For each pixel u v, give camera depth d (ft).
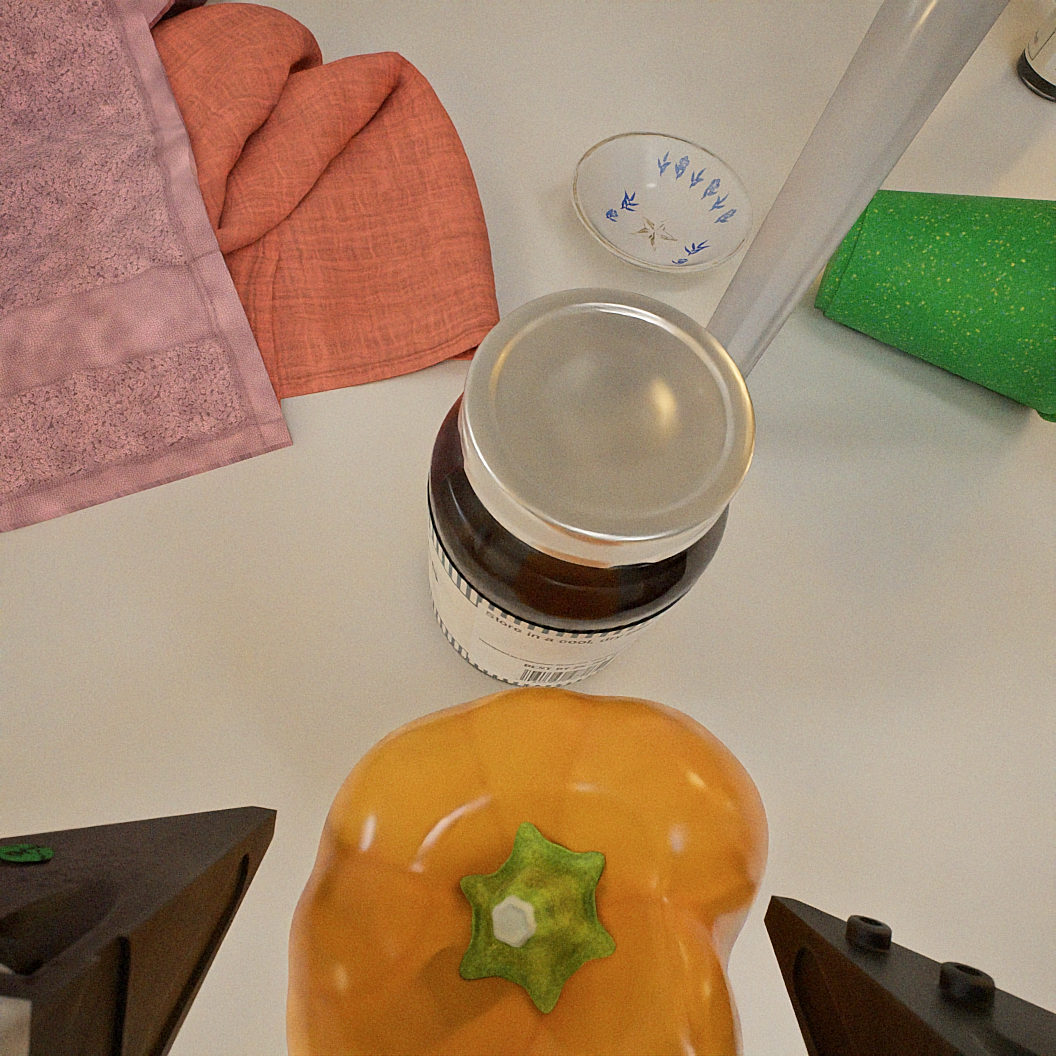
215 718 0.747
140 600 0.778
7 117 0.912
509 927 0.289
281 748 0.745
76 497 0.794
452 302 0.918
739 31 1.236
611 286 1.006
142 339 0.824
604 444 0.456
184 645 0.768
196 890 0.267
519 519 0.449
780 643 0.853
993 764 0.835
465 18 1.161
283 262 0.911
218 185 0.869
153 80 0.942
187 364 0.837
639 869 0.340
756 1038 0.707
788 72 1.215
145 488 0.818
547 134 1.093
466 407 0.452
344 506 0.844
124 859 0.269
